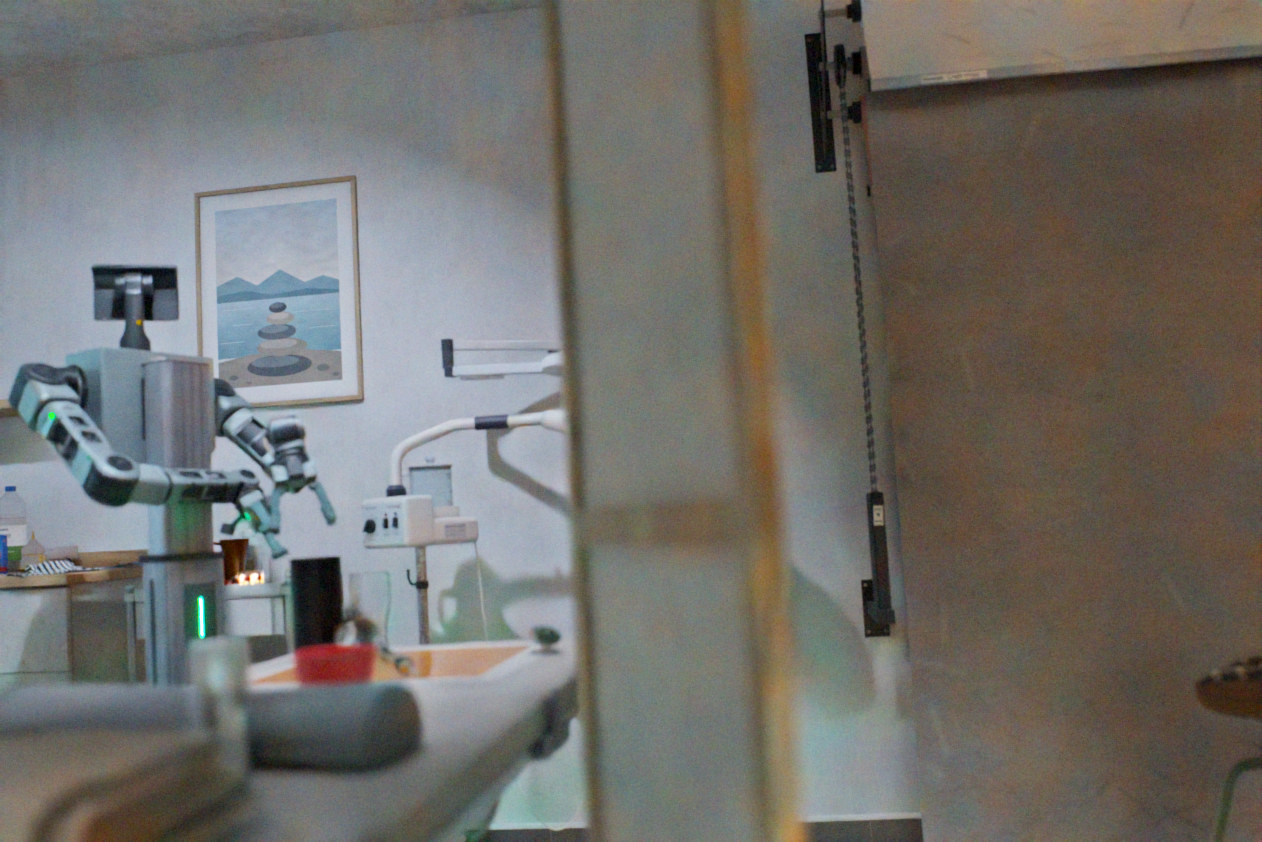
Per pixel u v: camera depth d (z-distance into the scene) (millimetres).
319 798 1010
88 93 3441
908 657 2991
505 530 3161
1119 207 2755
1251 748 2620
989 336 2774
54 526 3345
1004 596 2722
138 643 3081
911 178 2827
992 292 2781
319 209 3297
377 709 1140
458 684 1697
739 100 792
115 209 3397
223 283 3320
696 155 863
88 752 813
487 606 3152
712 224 839
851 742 2994
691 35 865
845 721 3000
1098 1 2696
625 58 1004
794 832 751
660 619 961
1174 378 2707
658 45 930
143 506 3311
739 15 799
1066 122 2788
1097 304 2746
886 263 2818
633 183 994
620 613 1057
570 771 3086
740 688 815
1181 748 2641
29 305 3412
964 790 2699
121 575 3004
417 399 3224
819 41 3142
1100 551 2701
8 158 3461
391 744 1169
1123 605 2684
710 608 861
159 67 3414
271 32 3312
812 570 3042
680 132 891
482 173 3249
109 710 1201
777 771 751
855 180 3106
